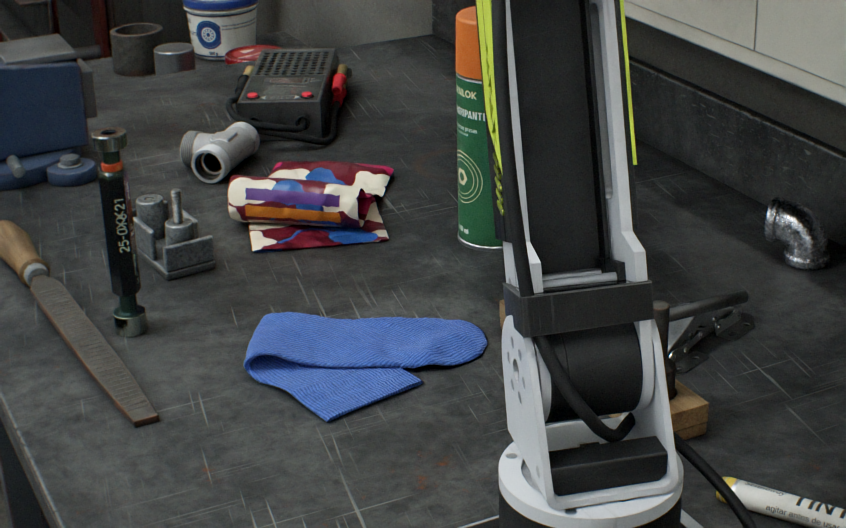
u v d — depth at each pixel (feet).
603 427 2.339
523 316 2.268
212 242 3.871
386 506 2.870
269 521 2.814
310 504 2.871
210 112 5.146
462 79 3.868
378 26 6.712
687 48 4.611
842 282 3.858
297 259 3.968
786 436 3.128
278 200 4.082
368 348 3.424
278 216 4.105
